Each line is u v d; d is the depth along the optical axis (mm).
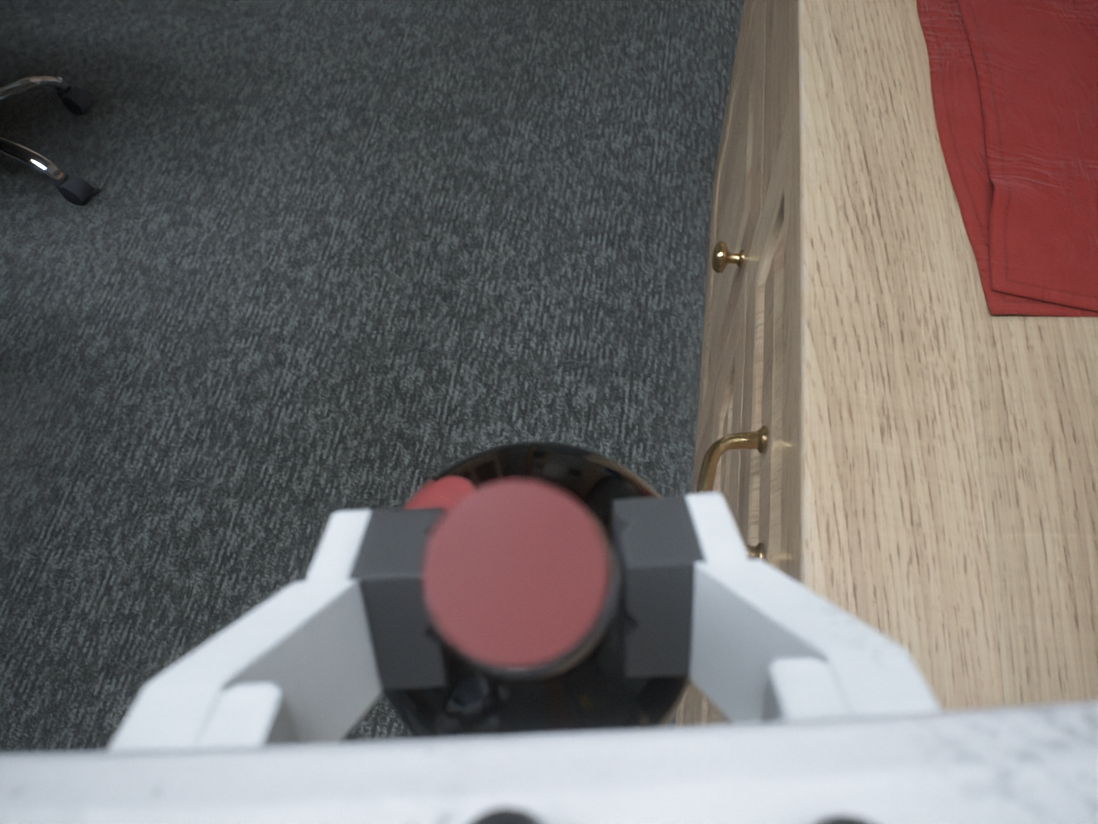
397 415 1402
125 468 1378
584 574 53
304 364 1463
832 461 391
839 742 56
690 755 56
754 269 730
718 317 1086
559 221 1596
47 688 1203
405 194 1652
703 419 1146
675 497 102
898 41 535
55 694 1198
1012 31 533
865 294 437
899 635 350
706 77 1778
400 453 1367
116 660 1219
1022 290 430
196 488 1353
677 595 92
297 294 1541
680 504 101
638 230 1575
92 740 1164
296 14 1963
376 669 96
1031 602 353
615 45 1845
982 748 55
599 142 1696
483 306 1506
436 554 53
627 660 97
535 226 1593
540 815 51
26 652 1231
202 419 1418
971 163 478
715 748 56
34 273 1603
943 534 370
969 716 58
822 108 507
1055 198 461
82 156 1760
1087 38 526
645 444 1352
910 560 365
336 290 1541
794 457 412
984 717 58
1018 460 386
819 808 51
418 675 97
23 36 1986
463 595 52
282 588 1262
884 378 411
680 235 1564
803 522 379
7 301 1571
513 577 53
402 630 94
